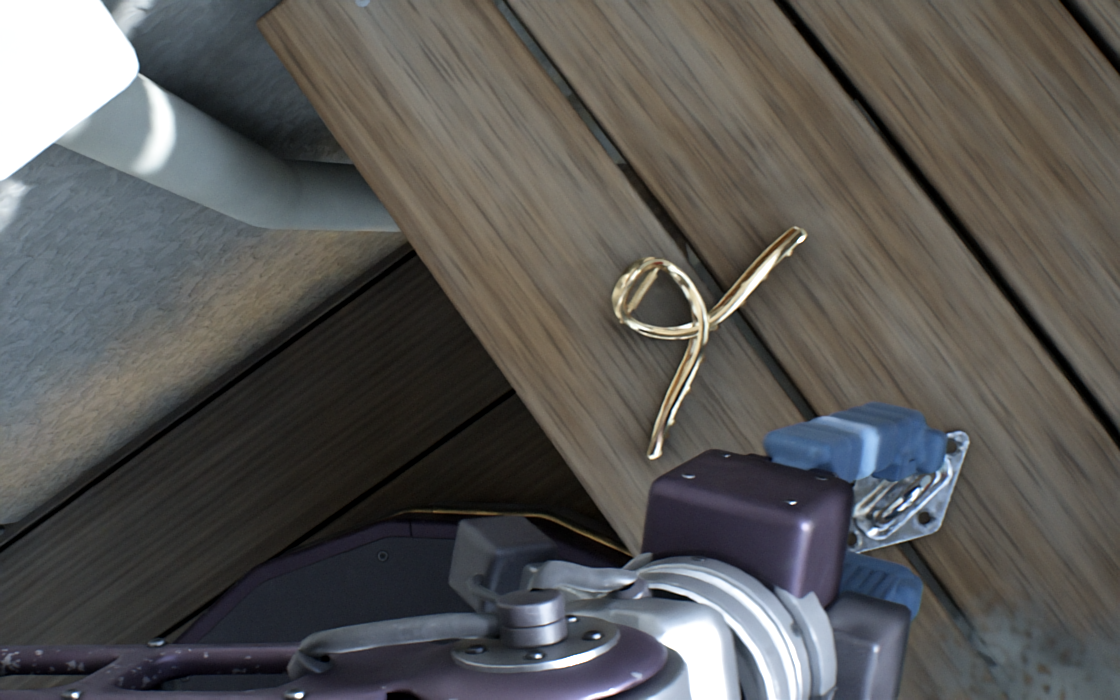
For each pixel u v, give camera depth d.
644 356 0.640
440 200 0.664
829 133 0.637
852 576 0.576
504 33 0.668
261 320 1.342
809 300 0.630
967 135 0.626
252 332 1.361
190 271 1.089
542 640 0.359
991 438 0.610
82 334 1.063
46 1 0.523
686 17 0.654
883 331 0.623
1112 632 0.591
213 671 0.416
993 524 0.606
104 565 1.437
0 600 1.452
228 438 1.430
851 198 0.632
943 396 0.615
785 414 0.626
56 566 1.446
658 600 0.401
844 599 0.454
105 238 0.924
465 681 0.351
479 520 0.494
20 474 1.299
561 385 0.645
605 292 0.646
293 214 0.921
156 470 1.439
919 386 0.618
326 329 1.426
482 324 0.654
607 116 0.655
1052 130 0.620
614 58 0.657
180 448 1.438
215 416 1.435
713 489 0.438
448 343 1.404
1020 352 0.612
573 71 0.660
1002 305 0.615
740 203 0.640
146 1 0.689
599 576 0.402
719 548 0.434
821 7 0.644
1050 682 0.593
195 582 1.419
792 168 0.638
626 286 0.609
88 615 1.434
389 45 0.676
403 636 0.370
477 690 0.346
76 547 1.444
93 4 0.577
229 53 0.797
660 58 0.654
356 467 1.405
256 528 1.415
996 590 0.602
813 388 0.625
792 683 0.412
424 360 1.406
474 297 0.656
